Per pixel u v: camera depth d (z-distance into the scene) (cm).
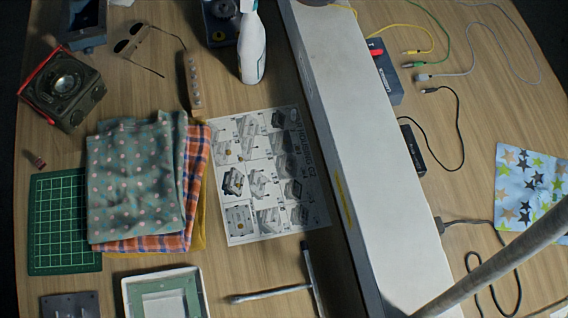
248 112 111.6
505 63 121.2
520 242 39.7
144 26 123.6
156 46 120.4
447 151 108.2
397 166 92.7
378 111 98.4
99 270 93.2
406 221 87.5
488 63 120.8
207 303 91.0
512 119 112.9
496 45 124.0
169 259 95.3
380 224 87.1
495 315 90.5
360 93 100.3
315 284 92.6
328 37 107.2
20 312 87.8
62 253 94.4
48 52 119.6
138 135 105.8
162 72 116.6
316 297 91.4
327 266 95.5
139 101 112.6
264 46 109.9
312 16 110.0
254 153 106.8
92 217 95.8
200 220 98.5
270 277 94.2
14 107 205.6
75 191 101.2
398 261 83.9
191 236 96.1
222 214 100.1
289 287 93.4
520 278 94.1
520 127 111.8
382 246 85.2
